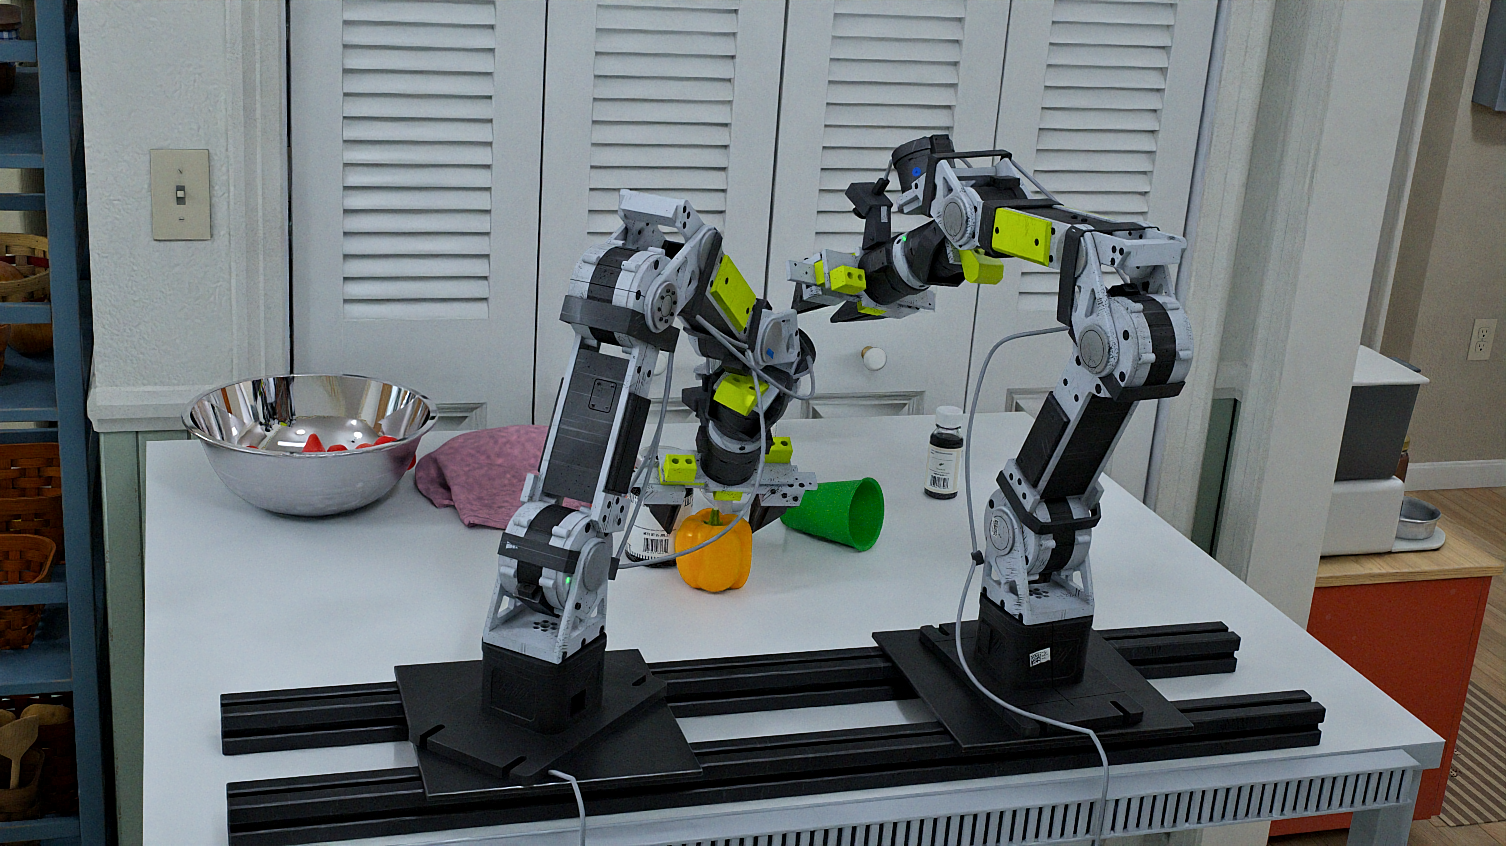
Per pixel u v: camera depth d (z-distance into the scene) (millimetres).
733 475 1896
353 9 2307
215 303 2359
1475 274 4823
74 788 2844
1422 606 3081
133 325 2339
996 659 1715
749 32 2452
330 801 1473
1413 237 4824
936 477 2284
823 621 1940
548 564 1530
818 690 1757
